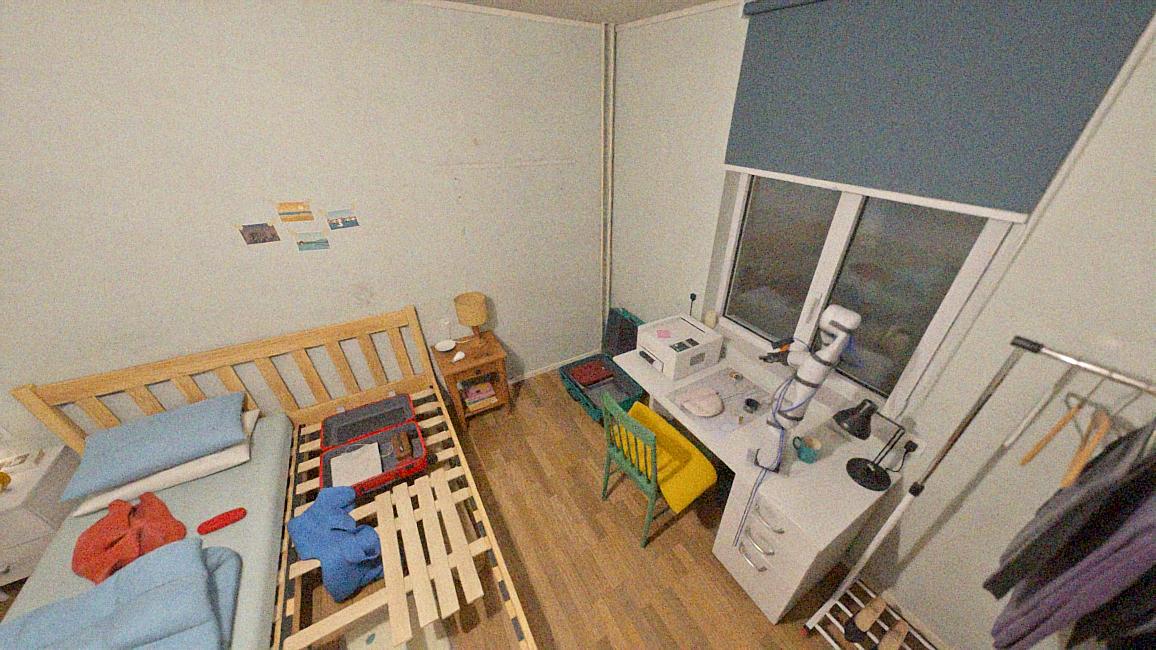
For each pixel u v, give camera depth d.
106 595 1.239
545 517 2.204
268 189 1.859
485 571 1.943
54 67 1.394
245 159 1.769
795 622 1.784
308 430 2.361
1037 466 1.253
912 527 1.665
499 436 2.730
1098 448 1.125
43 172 1.487
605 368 3.287
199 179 1.720
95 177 1.560
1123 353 1.036
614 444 2.015
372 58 1.842
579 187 2.748
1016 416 1.263
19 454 1.775
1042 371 1.180
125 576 1.275
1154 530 0.764
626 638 1.713
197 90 1.598
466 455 2.576
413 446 2.238
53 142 1.467
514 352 3.121
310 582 1.878
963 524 1.490
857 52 1.342
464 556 1.720
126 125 1.541
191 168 1.691
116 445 1.720
